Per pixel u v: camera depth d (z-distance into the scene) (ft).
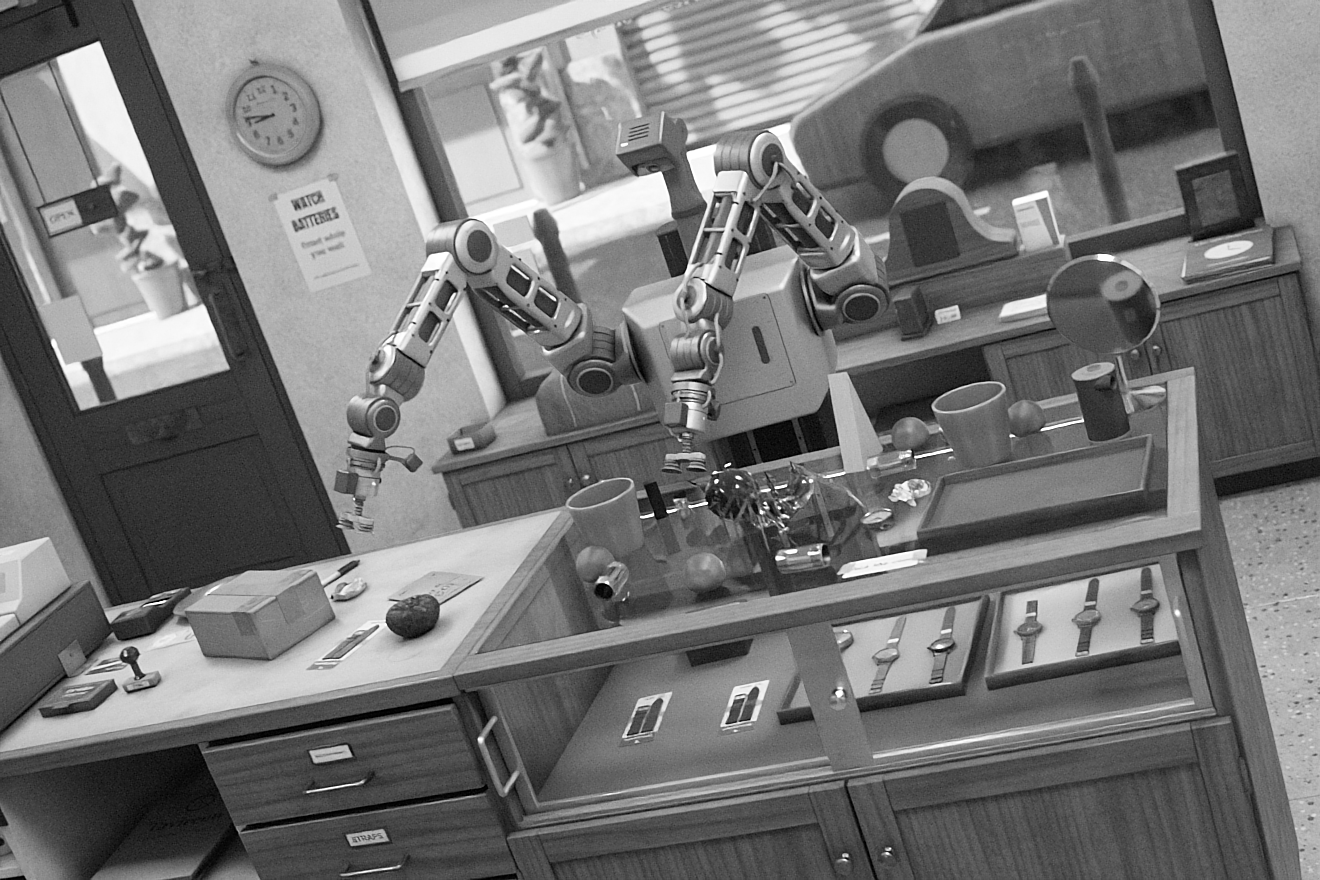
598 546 8.616
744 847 8.077
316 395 17.544
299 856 8.714
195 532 18.602
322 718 8.394
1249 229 14.642
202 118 16.747
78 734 8.966
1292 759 10.809
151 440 18.288
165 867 9.355
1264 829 7.481
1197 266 14.133
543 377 17.391
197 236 17.302
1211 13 14.679
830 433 11.200
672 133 10.058
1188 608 7.220
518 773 8.381
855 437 8.899
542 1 15.961
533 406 17.107
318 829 8.621
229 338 17.448
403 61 16.484
